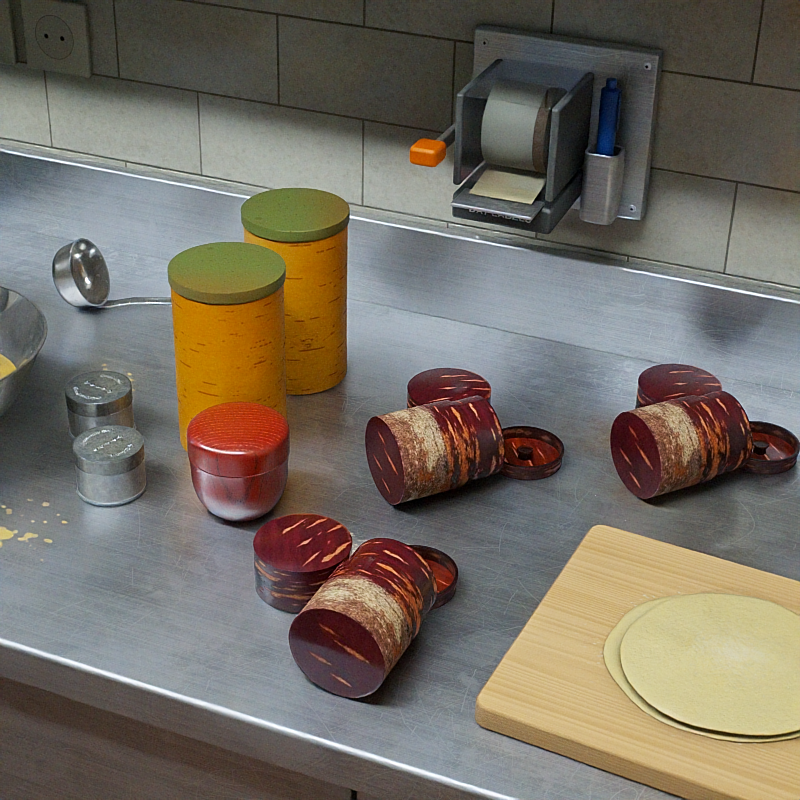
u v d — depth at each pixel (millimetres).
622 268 1558
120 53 1705
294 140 1671
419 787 1085
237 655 1182
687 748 1076
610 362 1592
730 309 1533
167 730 1181
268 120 1672
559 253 1584
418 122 1602
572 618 1198
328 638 1119
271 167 1699
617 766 1074
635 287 1562
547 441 1446
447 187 1625
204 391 1373
